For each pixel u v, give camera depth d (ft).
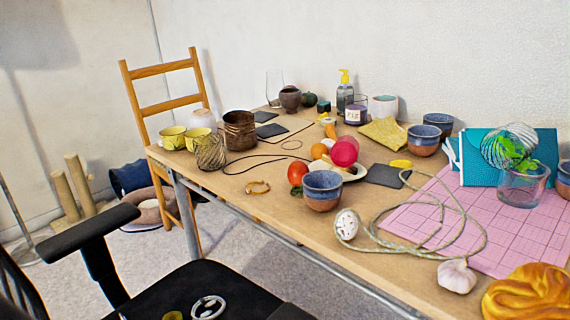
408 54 3.821
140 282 5.516
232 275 3.415
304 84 5.061
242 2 5.360
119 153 7.756
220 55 6.230
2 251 2.277
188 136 3.709
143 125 5.766
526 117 3.230
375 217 2.463
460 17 3.327
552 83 2.995
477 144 2.730
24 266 5.979
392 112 3.867
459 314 1.744
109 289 3.251
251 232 6.453
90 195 7.007
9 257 2.317
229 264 5.750
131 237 6.553
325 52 4.598
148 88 7.810
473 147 2.732
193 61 6.161
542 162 2.631
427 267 2.041
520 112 3.251
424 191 2.689
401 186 2.820
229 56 6.058
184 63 6.079
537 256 2.029
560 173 2.434
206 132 3.757
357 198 2.727
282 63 5.222
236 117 3.762
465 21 3.308
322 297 5.024
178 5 6.607
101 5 6.722
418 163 3.153
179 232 6.594
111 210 3.184
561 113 3.024
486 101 3.429
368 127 3.768
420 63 3.763
